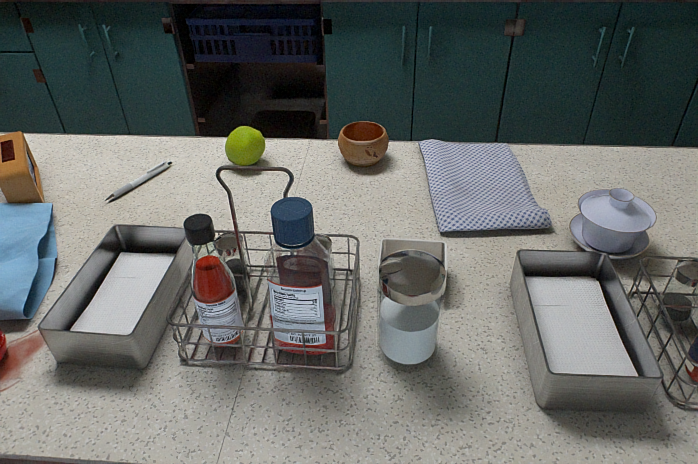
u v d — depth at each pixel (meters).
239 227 0.833
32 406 0.592
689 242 0.781
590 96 2.052
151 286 0.704
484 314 0.682
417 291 0.542
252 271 0.755
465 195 0.875
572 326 0.628
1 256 0.767
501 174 0.920
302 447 0.548
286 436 0.557
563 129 2.143
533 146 1.004
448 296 0.708
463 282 0.728
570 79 2.018
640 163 0.950
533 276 0.699
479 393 0.592
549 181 0.912
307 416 0.575
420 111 2.148
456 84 2.067
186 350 0.648
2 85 2.235
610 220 0.723
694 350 0.575
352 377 0.612
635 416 0.566
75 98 2.244
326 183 0.923
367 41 1.996
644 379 0.532
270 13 2.150
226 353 0.643
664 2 1.797
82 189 0.926
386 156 0.988
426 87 2.085
